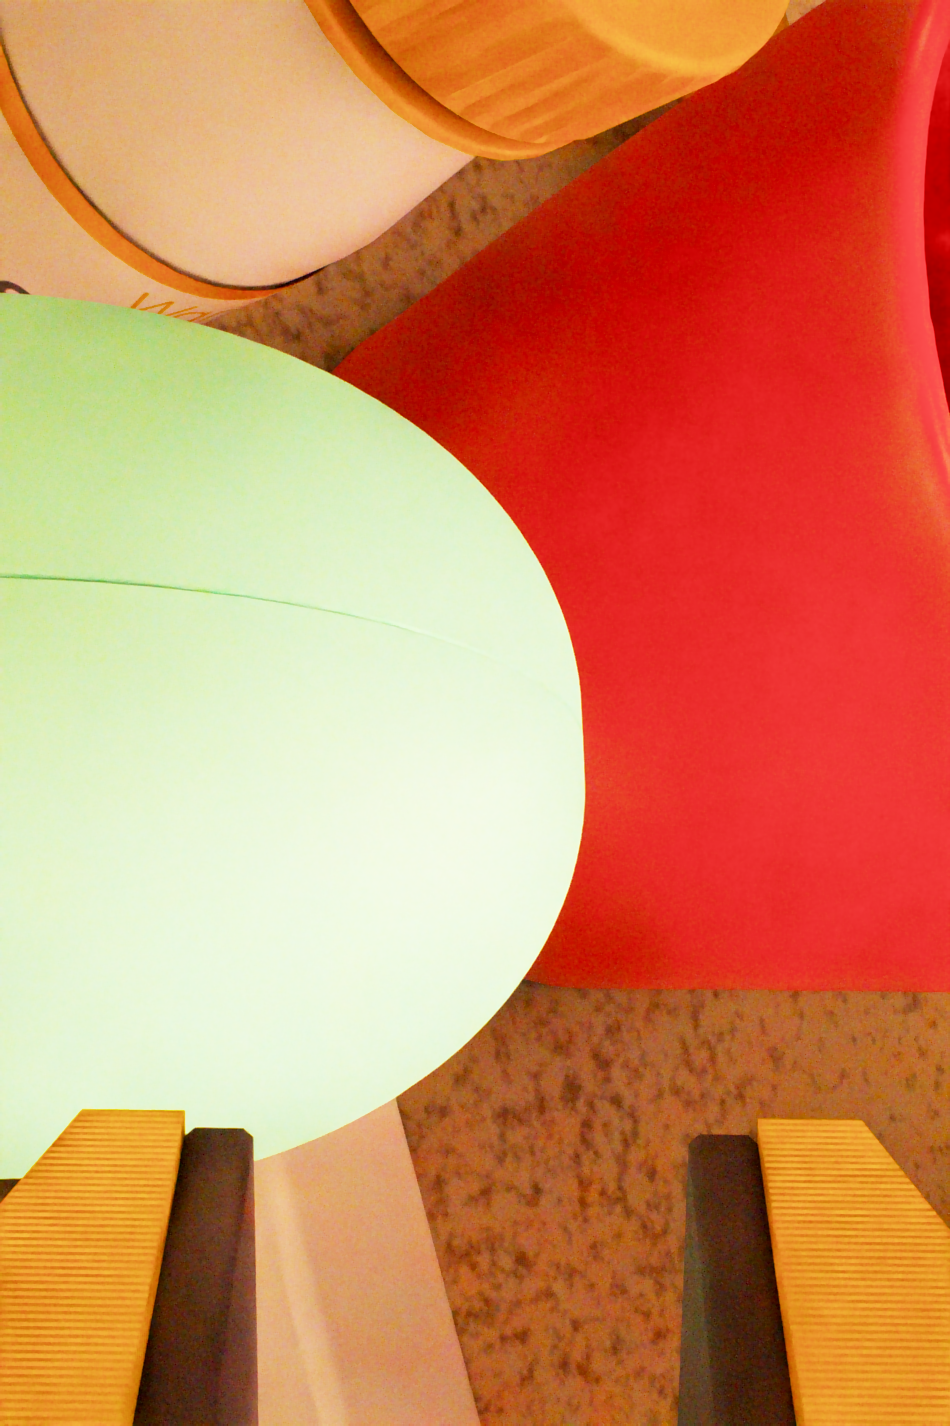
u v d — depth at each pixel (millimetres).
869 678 284
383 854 146
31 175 263
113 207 263
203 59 252
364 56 244
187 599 140
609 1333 363
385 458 150
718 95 311
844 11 298
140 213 263
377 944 148
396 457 151
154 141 257
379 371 342
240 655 140
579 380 306
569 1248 362
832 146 284
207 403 145
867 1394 83
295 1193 285
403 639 146
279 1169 285
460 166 266
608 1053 373
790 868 308
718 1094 385
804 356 281
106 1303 87
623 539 301
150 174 259
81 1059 145
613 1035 374
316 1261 285
